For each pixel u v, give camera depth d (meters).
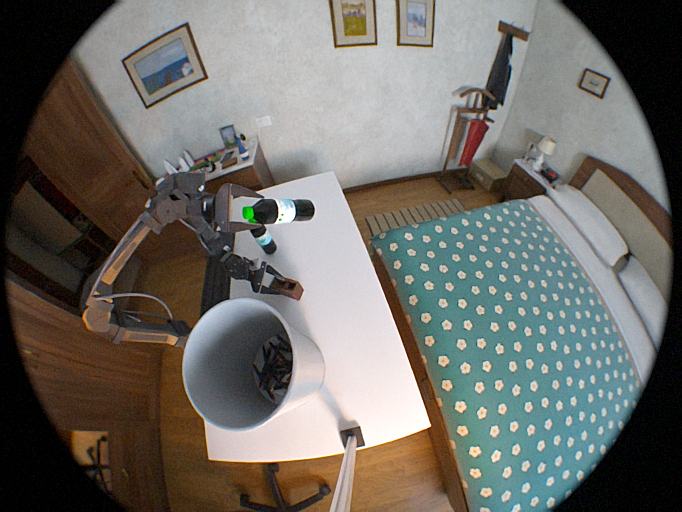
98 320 0.225
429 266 0.885
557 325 0.604
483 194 1.930
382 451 0.828
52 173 0.645
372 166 1.912
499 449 0.398
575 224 0.895
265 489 0.704
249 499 0.638
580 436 0.295
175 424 0.922
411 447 0.817
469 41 0.957
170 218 0.348
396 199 1.988
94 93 0.599
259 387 0.503
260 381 0.515
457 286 0.811
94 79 0.531
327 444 0.421
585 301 0.617
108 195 1.064
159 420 0.918
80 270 1.763
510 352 0.603
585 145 0.860
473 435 0.454
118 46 0.477
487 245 0.912
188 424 0.934
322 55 1.019
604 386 0.361
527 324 0.648
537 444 0.360
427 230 0.999
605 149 0.693
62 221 1.151
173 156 1.276
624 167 0.580
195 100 1.018
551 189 1.052
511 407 0.481
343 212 0.932
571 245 0.825
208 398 0.303
